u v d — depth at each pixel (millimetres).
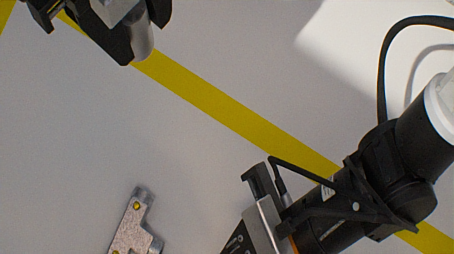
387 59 1058
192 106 1033
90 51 1040
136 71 1038
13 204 999
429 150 768
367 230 826
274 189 905
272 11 1063
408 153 784
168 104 1032
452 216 1023
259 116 1035
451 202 1026
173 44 1048
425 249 1013
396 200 800
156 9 732
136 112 1028
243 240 901
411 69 1057
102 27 698
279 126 1034
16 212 997
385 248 1011
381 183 813
